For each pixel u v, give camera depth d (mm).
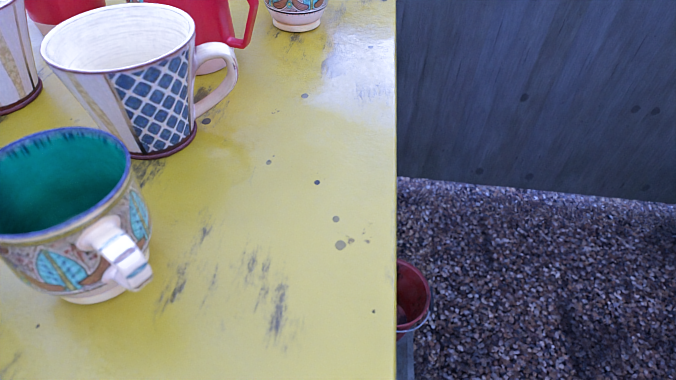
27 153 246
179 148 362
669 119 1771
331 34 531
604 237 1985
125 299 265
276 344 249
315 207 326
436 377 1507
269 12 525
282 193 335
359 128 397
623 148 1905
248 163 358
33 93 411
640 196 2099
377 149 377
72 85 288
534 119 1844
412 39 1647
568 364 1548
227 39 444
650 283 1808
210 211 319
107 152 257
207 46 337
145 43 366
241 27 536
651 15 1479
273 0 498
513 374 1517
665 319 1693
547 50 1618
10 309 256
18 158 243
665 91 1681
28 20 536
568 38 1573
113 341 246
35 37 504
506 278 1809
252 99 424
